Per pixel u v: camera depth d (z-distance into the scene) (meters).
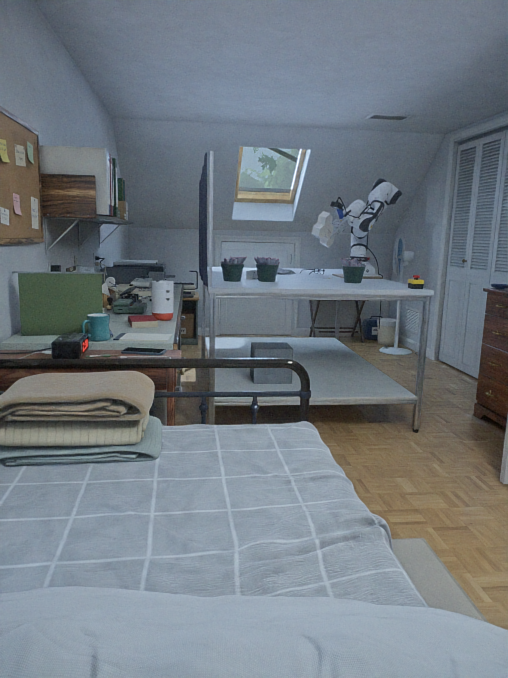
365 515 1.124
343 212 3.514
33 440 1.378
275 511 1.170
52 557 0.988
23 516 1.130
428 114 4.268
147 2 2.324
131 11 2.423
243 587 0.916
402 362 5.138
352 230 3.946
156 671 0.308
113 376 1.540
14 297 2.102
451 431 3.315
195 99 3.979
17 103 2.130
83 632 0.346
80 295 2.061
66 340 1.753
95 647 0.329
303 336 6.348
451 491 2.523
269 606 0.441
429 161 5.335
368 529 1.100
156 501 1.207
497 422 3.347
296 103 4.022
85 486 1.270
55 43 2.726
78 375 1.599
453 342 4.964
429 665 0.330
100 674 0.305
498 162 4.253
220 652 0.318
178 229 6.025
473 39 2.656
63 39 2.800
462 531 2.178
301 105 4.080
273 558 0.993
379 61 3.021
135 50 2.941
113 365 1.697
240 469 1.376
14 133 2.052
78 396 1.384
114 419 1.403
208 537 1.069
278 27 2.566
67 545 1.027
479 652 0.358
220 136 4.937
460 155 4.855
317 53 2.915
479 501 2.433
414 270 5.741
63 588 0.510
